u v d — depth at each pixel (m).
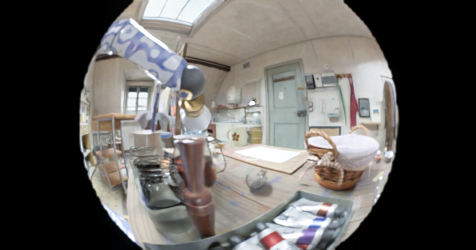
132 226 0.066
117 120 1.114
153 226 0.098
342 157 0.166
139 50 0.137
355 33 0.909
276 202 0.205
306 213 0.119
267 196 0.232
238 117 3.365
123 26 0.080
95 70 0.958
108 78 1.538
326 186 0.209
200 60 2.946
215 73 3.525
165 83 0.208
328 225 0.070
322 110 1.827
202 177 0.109
